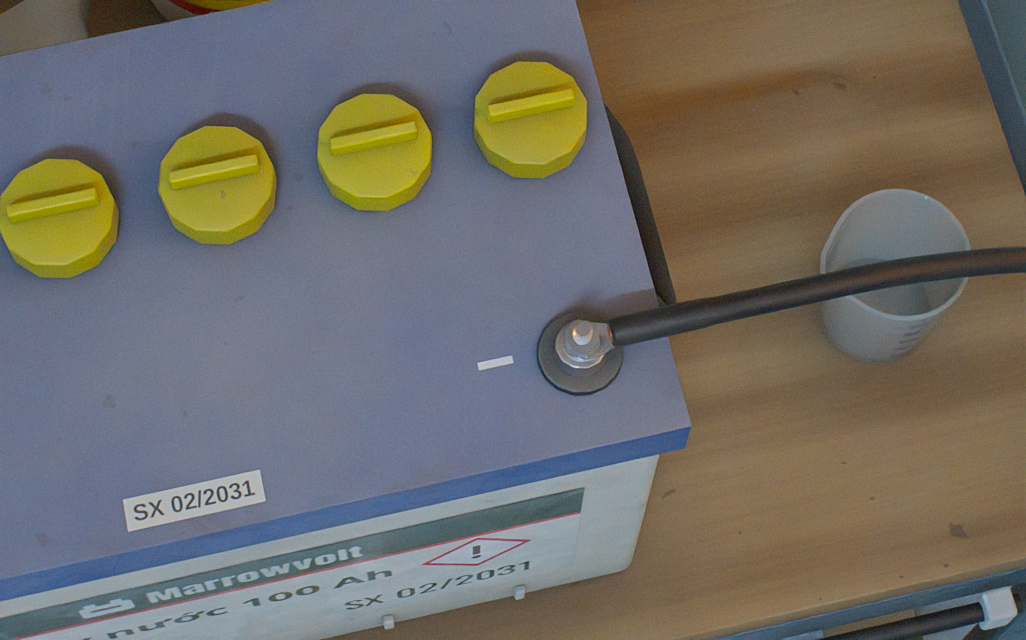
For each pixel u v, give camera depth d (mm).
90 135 722
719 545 873
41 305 699
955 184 931
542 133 707
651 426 684
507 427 684
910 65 953
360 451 681
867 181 932
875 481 883
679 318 678
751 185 931
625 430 684
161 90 728
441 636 859
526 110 705
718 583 867
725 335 906
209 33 736
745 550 872
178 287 702
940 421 892
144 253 706
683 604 864
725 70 952
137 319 697
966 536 874
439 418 685
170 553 681
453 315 698
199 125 723
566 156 708
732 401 895
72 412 686
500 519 748
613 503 765
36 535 671
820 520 877
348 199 707
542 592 866
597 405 687
